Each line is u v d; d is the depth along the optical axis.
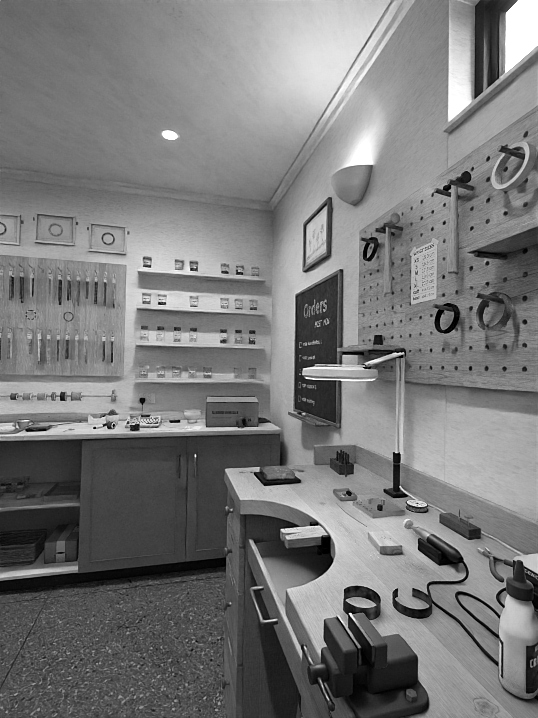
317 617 0.601
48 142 2.250
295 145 2.233
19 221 2.585
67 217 2.668
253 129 2.089
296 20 1.426
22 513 2.575
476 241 0.957
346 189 1.597
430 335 1.119
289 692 1.199
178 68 1.668
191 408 2.877
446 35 1.131
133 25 1.460
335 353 1.808
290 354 2.539
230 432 2.427
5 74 1.722
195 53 1.586
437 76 1.166
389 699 0.443
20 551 2.243
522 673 0.455
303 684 0.610
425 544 0.805
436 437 1.133
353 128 1.711
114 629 1.888
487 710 0.443
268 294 3.040
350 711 0.438
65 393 2.569
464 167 1.003
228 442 2.441
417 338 1.178
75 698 1.497
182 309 2.768
